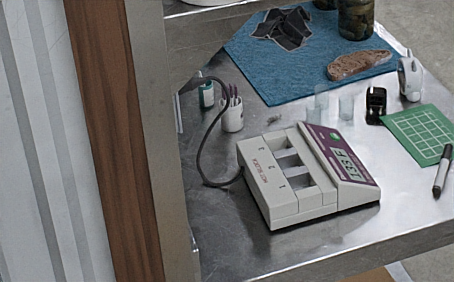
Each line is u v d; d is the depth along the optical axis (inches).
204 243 52.05
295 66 71.44
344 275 57.09
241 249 51.43
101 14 34.28
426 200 54.95
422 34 144.13
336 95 67.22
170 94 37.27
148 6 34.79
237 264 50.26
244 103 66.68
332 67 70.08
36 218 38.76
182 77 45.36
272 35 76.61
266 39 76.15
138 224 40.26
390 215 53.74
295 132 58.75
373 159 59.25
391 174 57.61
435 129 62.12
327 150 56.49
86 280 40.90
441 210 53.98
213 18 39.60
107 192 38.66
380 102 64.00
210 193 56.51
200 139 62.36
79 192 38.98
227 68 71.90
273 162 55.66
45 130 35.87
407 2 155.96
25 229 38.82
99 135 37.02
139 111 37.22
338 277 56.95
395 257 58.23
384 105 64.24
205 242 52.13
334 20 79.11
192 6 39.47
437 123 62.83
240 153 57.07
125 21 34.85
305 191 52.70
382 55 71.61
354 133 62.27
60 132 36.75
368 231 52.45
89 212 39.75
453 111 64.43
